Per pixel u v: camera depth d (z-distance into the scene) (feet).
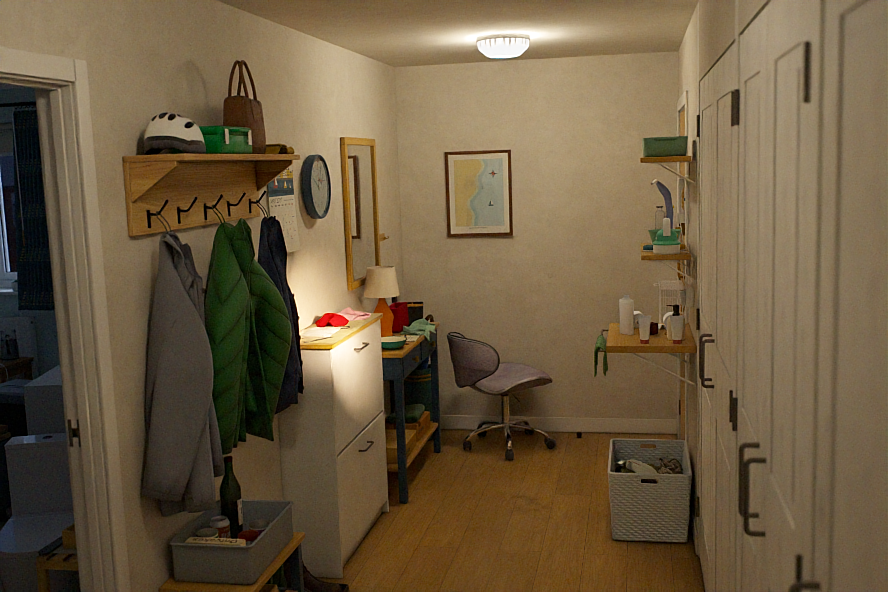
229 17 11.826
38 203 21.326
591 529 14.909
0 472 15.971
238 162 11.907
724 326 9.551
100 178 8.945
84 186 8.616
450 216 20.112
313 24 13.628
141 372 9.658
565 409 20.258
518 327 20.210
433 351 18.857
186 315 9.603
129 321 9.437
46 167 8.636
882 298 3.416
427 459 18.741
